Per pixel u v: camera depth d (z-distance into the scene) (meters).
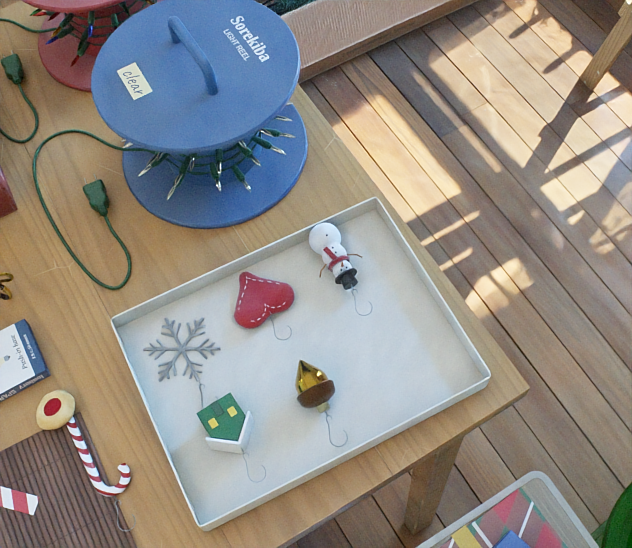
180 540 0.783
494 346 0.872
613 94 1.959
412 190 1.835
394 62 2.017
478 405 0.841
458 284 1.722
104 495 0.799
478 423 0.842
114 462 0.821
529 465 1.537
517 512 0.710
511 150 1.883
